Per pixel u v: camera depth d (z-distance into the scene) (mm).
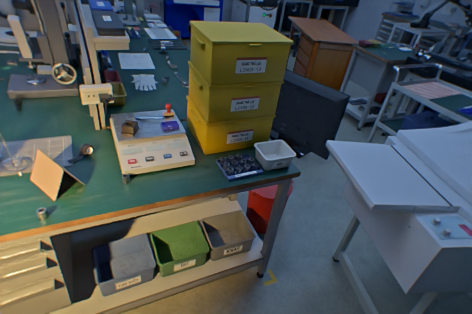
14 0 2144
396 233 1225
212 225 1755
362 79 3367
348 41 3645
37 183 1096
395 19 4845
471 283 1200
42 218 976
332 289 1815
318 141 2728
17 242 982
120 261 1563
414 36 4531
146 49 2384
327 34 3806
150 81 1912
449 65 2870
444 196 1206
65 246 1305
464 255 1074
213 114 1262
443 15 4761
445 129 1565
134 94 1754
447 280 1166
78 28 1676
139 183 1169
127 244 1555
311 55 3686
